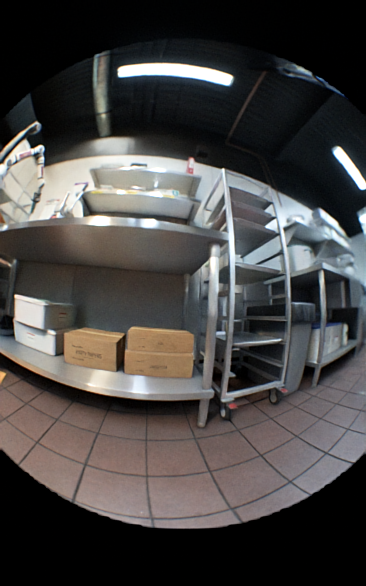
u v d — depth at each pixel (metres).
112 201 1.093
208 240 0.632
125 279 1.181
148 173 1.137
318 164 1.869
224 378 0.585
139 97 1.116
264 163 1.950
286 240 1.562
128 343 0.673
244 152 1.897
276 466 0.162
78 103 0.789
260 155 2.004
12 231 0.434
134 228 0.559
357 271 2.072
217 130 1.893
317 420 0.320
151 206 1.190
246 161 1.827
